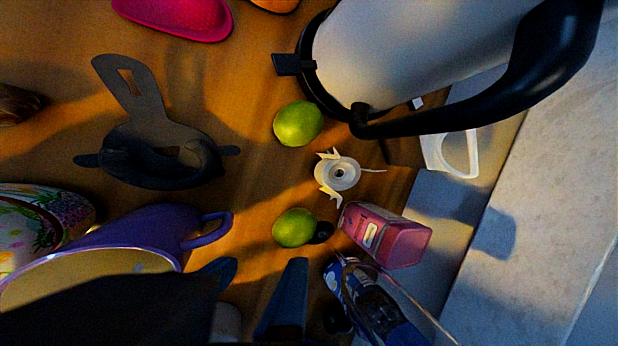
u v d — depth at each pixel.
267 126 0.209
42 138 0.136
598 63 0.175
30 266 0.086
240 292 0.244
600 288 0.168
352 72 0.154
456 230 0.283
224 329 0.203
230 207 0.211
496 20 0.084
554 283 0.164
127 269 0.146
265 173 0.221
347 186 0.230
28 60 0.125
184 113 0.171
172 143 0.162
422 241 0.219
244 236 0.227
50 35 0.127
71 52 0.133
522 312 0.176
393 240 0.193
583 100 0.177
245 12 0.174
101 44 0.138
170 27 0.151
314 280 0.302
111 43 0.140
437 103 0.342
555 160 0.183
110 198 0.161
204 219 0.178
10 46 0.121
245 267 0.238
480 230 0.221
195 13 0.149
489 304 0.197
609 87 0.166
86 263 0.130
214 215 0.179
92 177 0.153
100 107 0.146
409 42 0.110
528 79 0.071
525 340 0.170
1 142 0.128
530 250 0.182
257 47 0.186
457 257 0.272
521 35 0.078
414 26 0.101
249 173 0.212
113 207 0.164
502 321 0.186
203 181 0.176
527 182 0.196
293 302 0.053
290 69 0.169
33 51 0.125
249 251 0.235
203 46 0.166
